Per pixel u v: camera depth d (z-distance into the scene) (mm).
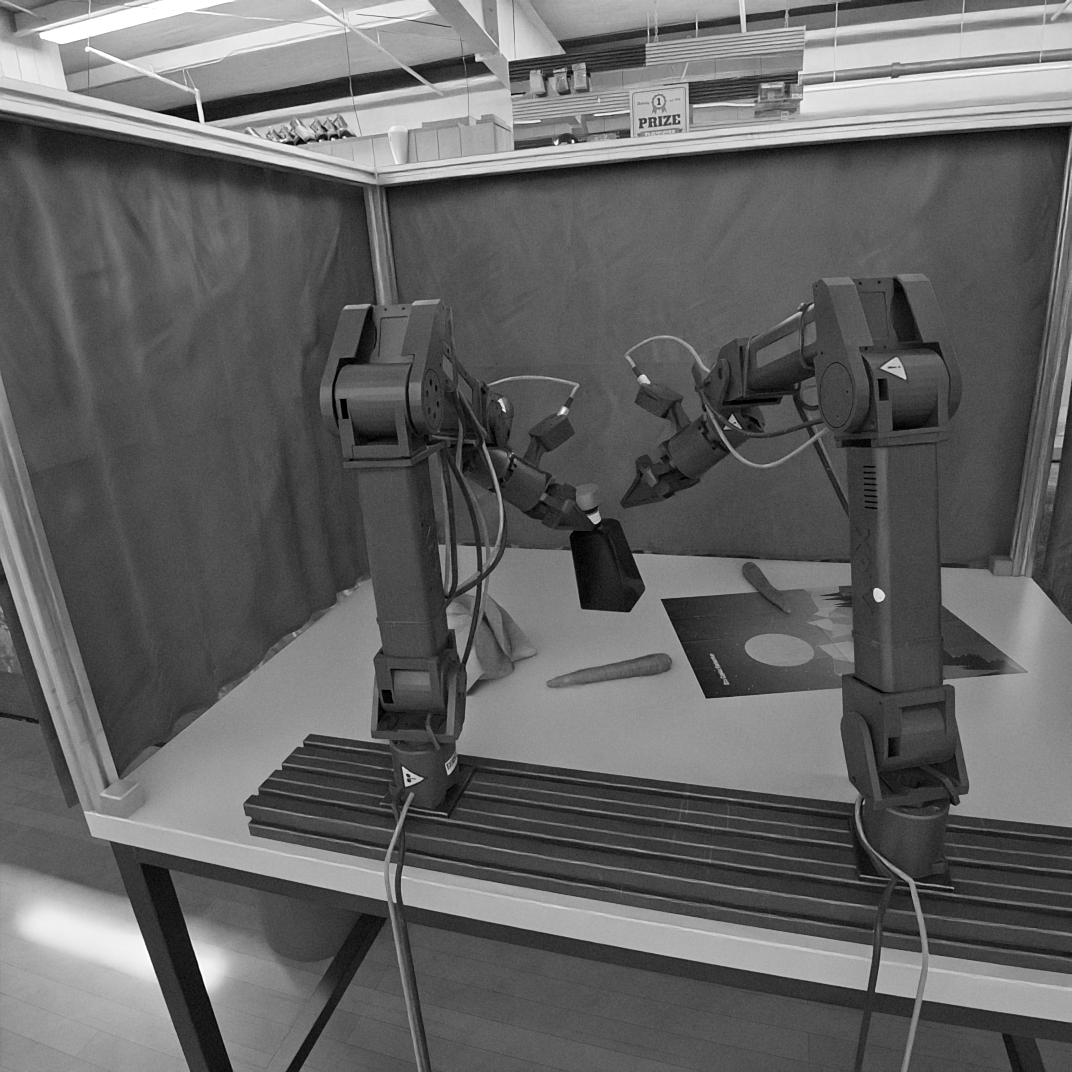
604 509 1363
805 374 660
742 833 617
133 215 799
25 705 2398
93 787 729
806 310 595
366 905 684
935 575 526
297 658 1048
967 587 1135
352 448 575
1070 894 527
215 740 861
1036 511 1119
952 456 1172
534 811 657
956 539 1215
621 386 1283
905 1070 521
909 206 1068
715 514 1313
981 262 1071
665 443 875
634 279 1219
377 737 661
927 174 1045
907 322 556
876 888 552
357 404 560
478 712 888
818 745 784
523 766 720
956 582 1155
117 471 807
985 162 1028
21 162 664
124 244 794
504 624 1037
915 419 519
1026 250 1045
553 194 1214
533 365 1308
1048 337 1040
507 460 881
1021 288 1062
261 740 857
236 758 825
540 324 1287
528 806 673
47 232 697
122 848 766
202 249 910
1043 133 994
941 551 1225
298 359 1112
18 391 684
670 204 1158
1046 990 500
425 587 617
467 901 630
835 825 615
